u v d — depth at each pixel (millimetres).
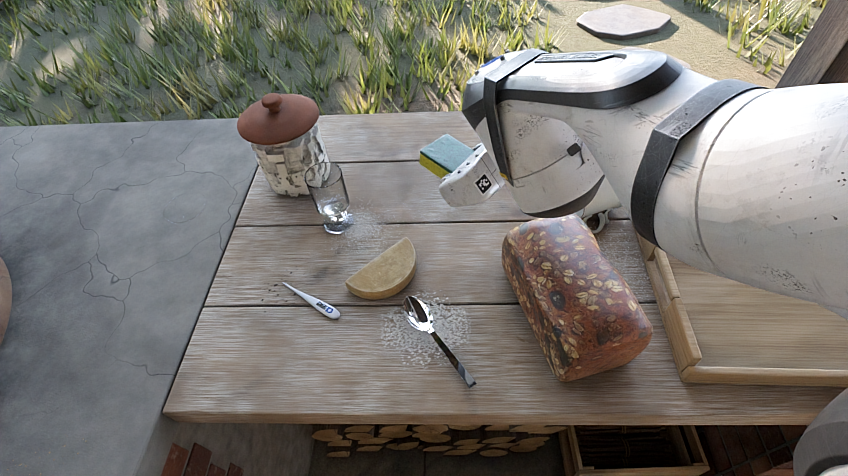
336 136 1033
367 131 1039
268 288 772
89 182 975
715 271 250
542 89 339
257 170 972
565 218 689
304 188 887
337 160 979
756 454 986
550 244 650
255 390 657
